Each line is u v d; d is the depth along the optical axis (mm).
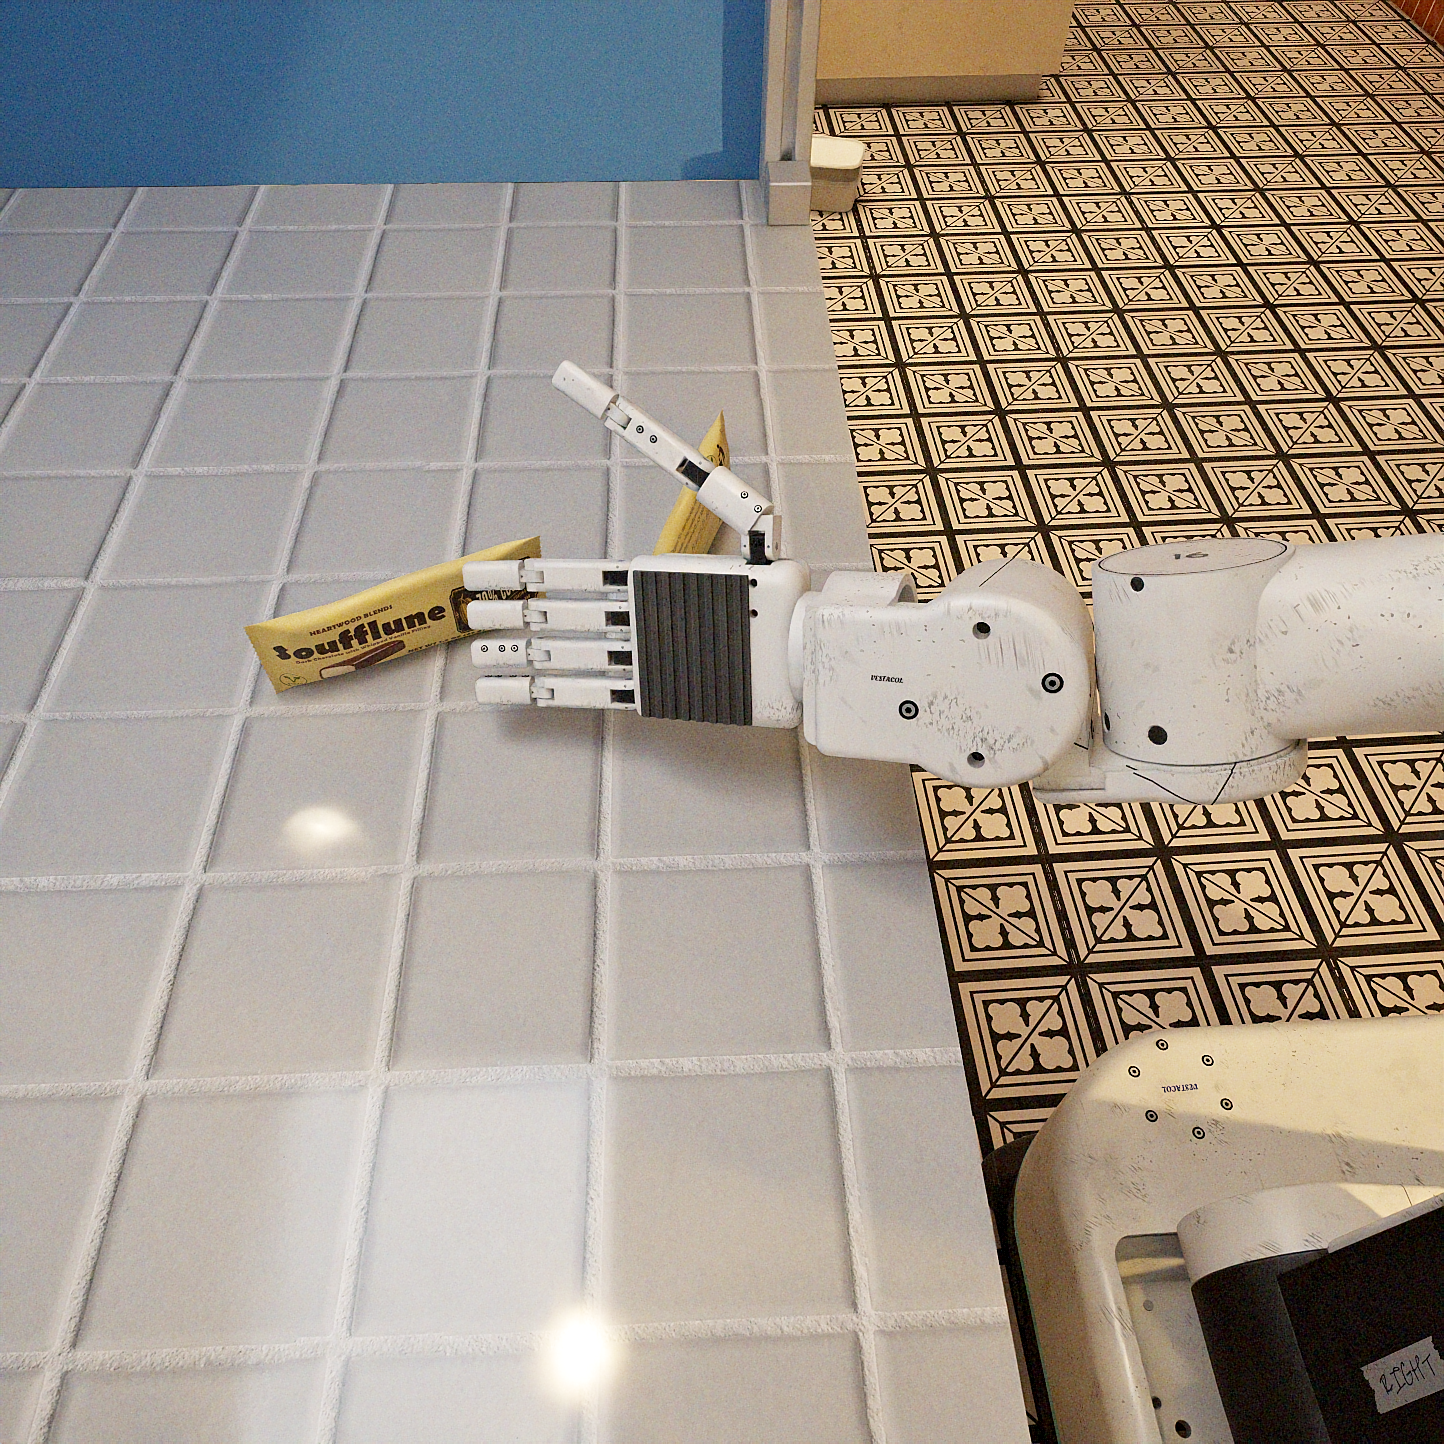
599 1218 457
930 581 1729
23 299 866
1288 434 1963
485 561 561
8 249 911
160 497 726
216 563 689
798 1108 485
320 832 570
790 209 935
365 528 710
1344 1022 896
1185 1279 920
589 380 521
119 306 862
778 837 570
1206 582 423
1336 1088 857
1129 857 1426
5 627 655
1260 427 1974
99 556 692
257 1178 465
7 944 530
